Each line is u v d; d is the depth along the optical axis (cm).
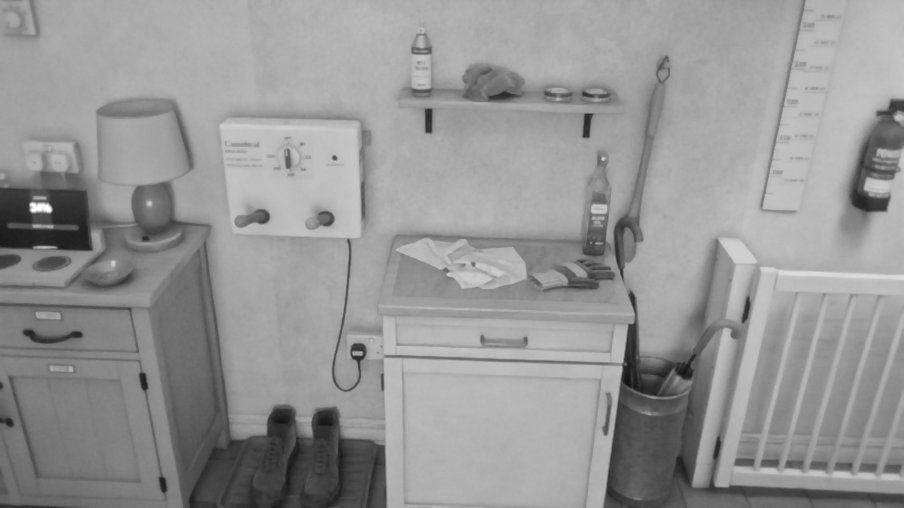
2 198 199.8
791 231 220.7
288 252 229.3
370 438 256.7
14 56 206.7
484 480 211.9
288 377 249.0
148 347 192.7
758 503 236.0
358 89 207.2
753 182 214.7
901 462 253.1
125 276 188.7
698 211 219.0
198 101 210.2
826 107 204.9
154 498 214.5
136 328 190.4
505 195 219.0
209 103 210.4
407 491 214.6
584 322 188.0
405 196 220.2
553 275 196.7
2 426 205.3
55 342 188.3
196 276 223.7
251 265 231.7
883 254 222.8
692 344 238.2
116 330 190.8
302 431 256.4
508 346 187.2
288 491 236.1
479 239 223.5
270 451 236.2
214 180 220.2
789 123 206.0
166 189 221.9
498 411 201.5
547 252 215.9
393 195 220.2
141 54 205.2
